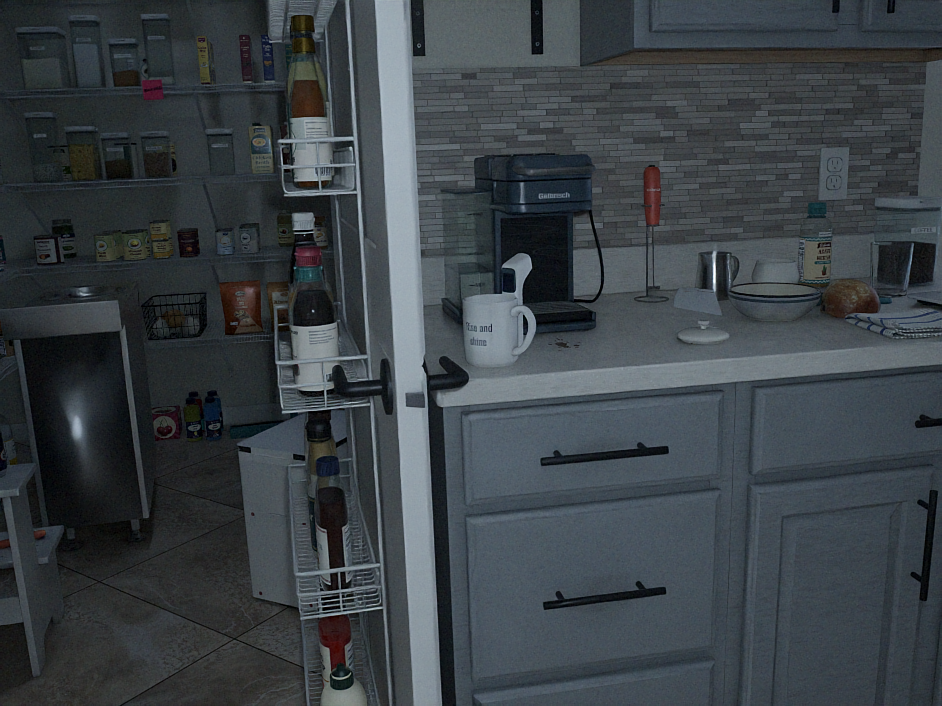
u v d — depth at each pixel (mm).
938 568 1475
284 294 3760
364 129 1064
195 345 3694
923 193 1993
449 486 1280
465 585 1319
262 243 4049
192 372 4118
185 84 3842
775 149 1898
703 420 1309
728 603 1412
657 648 1381
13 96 3361
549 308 1542
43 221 3856
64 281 3927
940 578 1480
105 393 2696
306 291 1196
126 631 2349
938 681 1513
